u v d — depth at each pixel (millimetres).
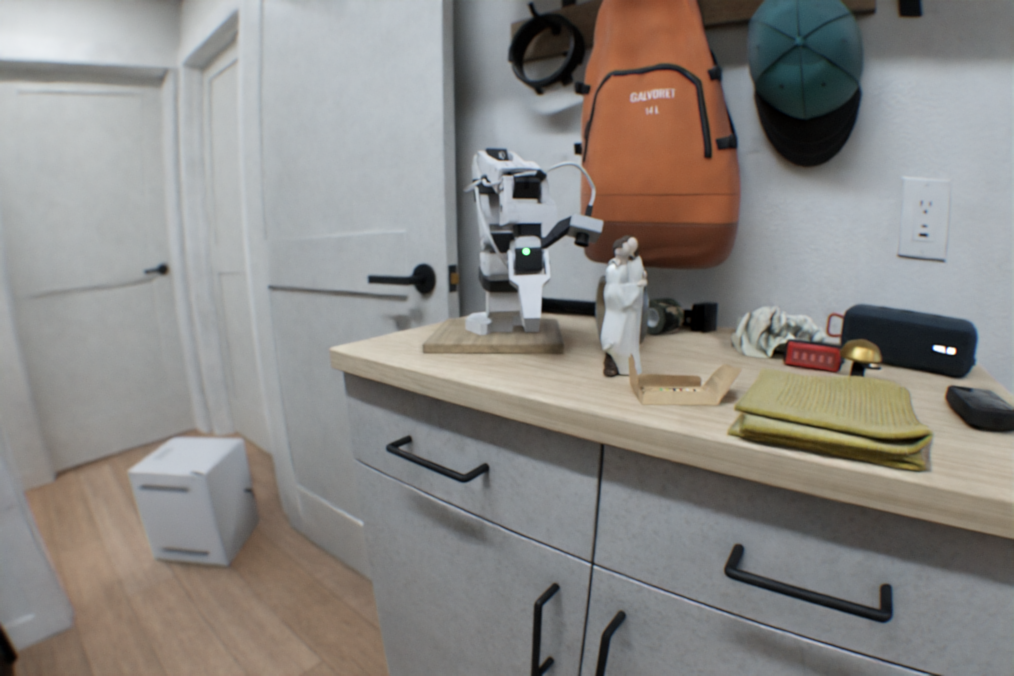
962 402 340
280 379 1486
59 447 1971
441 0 814
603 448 450
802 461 311
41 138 1700
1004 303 486
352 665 1100
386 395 634
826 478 301
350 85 1026
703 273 776
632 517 436
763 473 331
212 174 2154
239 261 2080
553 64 854
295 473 1572
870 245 597
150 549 1493
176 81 2085
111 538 1524
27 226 1734
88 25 1666
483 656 635
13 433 1729
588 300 928
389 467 667
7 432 1706
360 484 729
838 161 599
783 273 691
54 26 1548
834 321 655
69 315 1963
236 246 2075
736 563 350
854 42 471
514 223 519
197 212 2232
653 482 415
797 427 321
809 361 514
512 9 876
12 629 933
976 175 478
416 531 662
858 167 583
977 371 483
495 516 552
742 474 342
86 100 1822
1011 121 429
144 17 1861
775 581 320
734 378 418
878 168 564
